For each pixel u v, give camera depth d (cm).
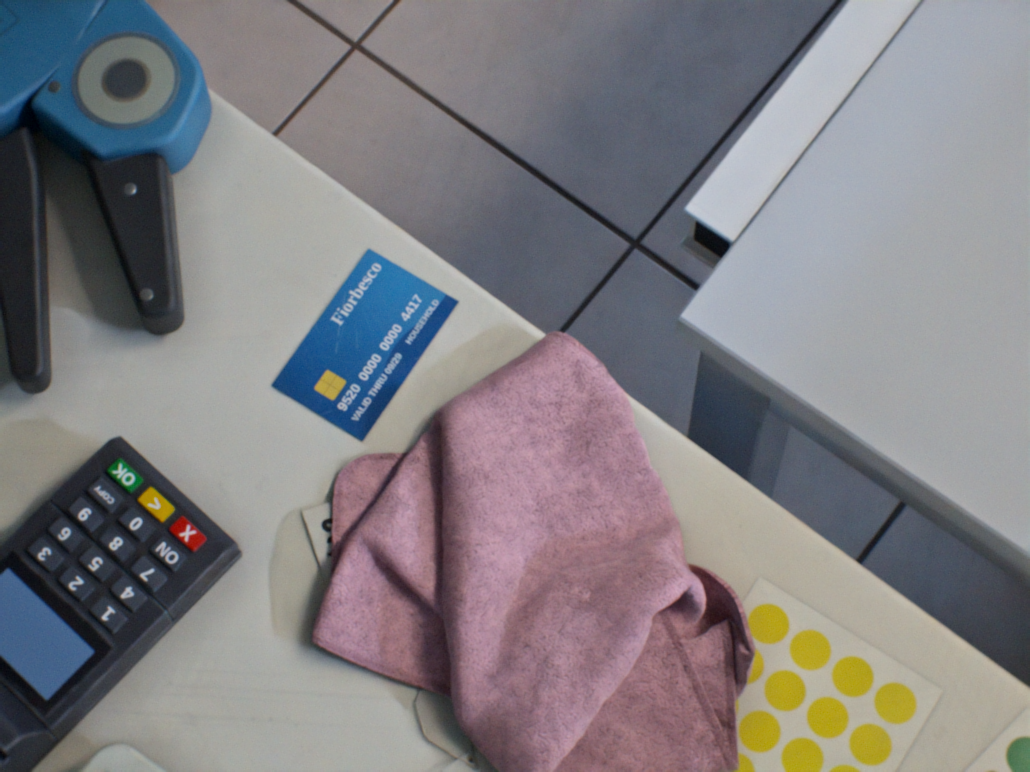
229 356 111.4
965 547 184.1
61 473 109.4
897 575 183.4
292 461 109.4
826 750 103.6
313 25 203.1
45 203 113.2
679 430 188.4
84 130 111.8
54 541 105.4
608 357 190.9
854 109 114.9
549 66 201.0
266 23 203.3
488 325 111.7
